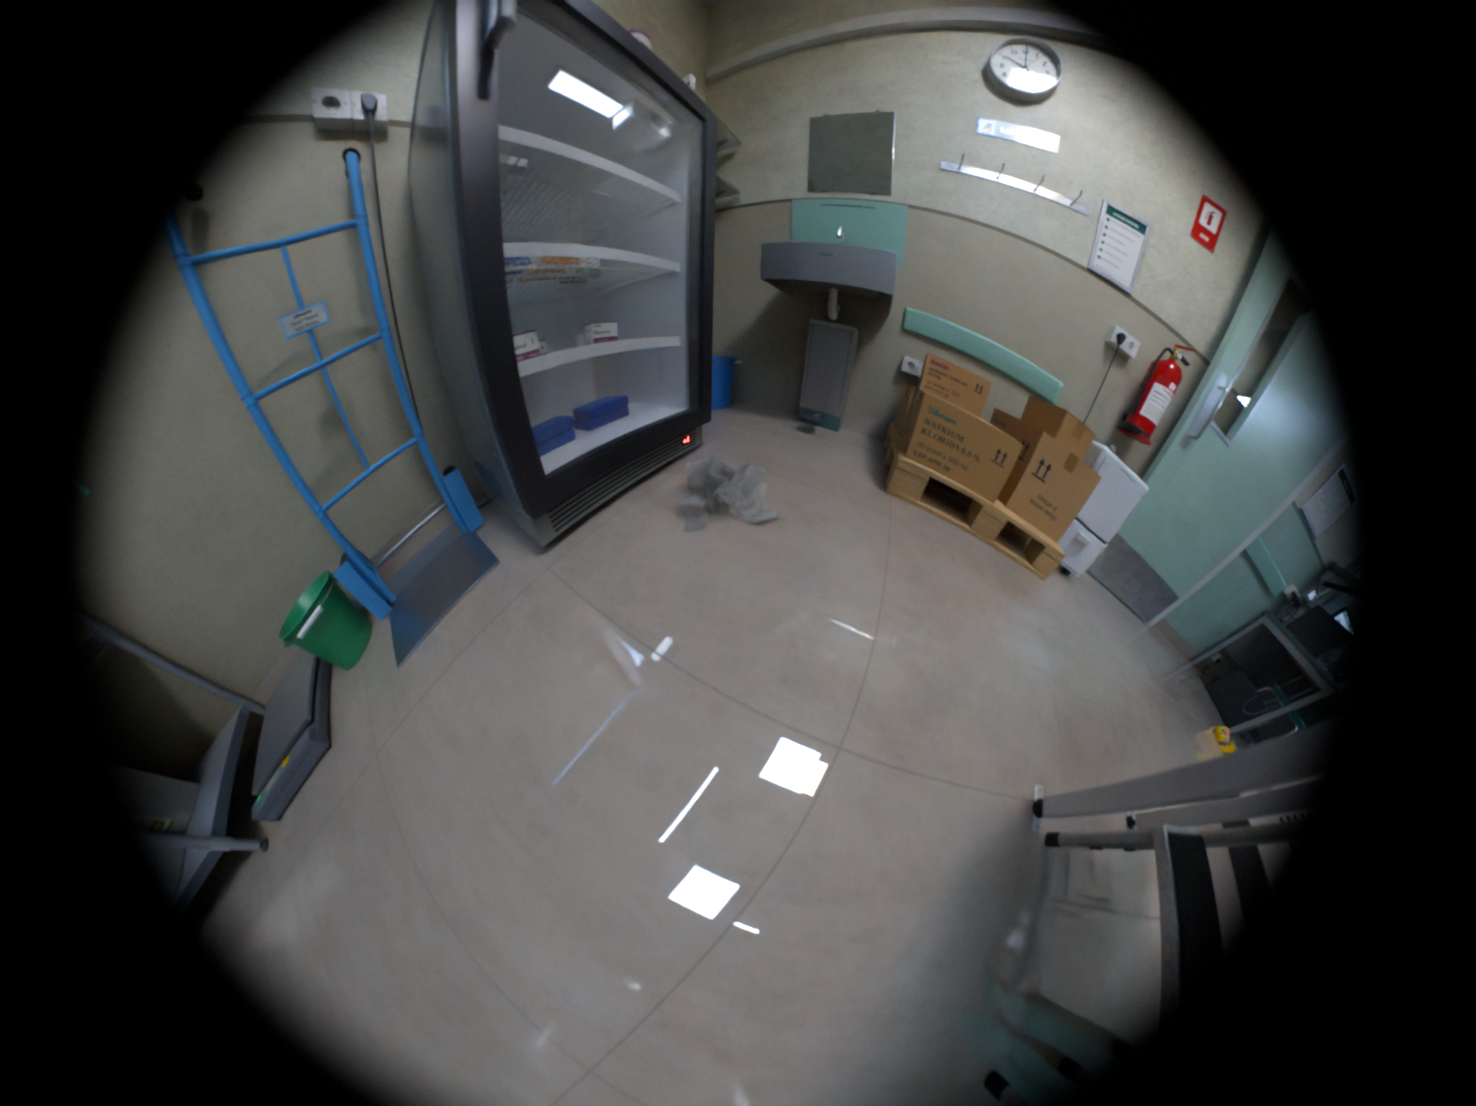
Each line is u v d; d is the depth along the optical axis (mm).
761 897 126
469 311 146
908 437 643
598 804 208
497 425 279
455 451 537
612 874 139
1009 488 500
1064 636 298
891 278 403
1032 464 384
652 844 179
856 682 334
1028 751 163
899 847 143
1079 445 238
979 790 160
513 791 190
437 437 457
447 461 523
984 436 438
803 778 243
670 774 250
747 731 294
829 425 1131
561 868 129
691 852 175
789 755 268
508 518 608
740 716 309
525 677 319
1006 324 364
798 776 246
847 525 598
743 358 1256
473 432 389
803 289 736
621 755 262
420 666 276
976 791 161
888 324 736
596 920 84
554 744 256
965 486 559
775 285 709
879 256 364
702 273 409
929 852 122
